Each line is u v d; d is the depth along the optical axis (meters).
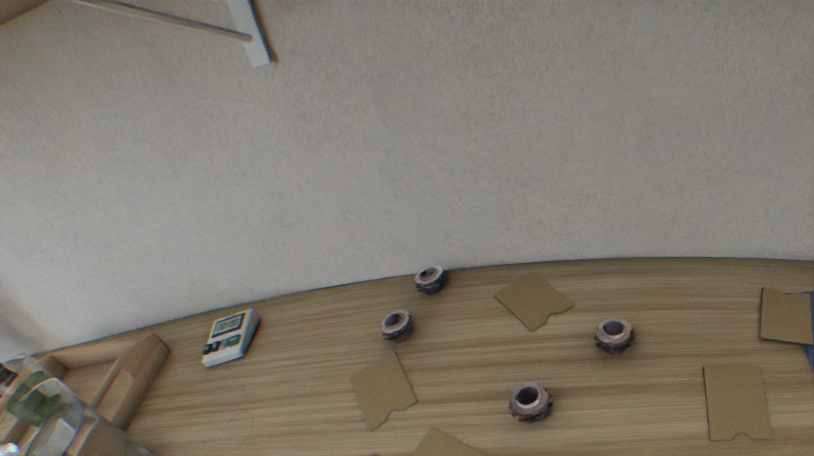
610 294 0.505
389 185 0.390
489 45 0.300
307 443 0.350
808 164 0.468
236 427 0.341
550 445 0.390
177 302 0.392
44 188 0.175
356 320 0.443
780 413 0.440
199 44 0.180
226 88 0.225
